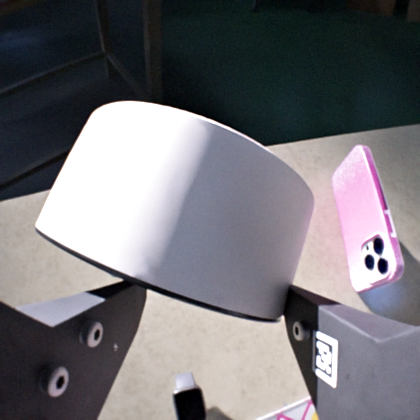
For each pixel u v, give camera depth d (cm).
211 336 23.8
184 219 7.2
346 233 30.2
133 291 8.5
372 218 25.7
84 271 24.7
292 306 9.1
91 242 6.9
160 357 22.2
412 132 43.7
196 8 200.8
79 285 24.0
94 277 24.6
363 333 5.4
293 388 22.4
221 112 143.9
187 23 186.1
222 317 24.8
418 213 34.8
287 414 20.9
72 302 6.2
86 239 7.0
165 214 7.1
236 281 7.5
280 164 8.7
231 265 7.5
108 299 6.9
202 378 21.9
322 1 256.6
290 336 9.0
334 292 27.6
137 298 8.9
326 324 6.9
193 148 7.7
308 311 7.9
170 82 150.0
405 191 36.4
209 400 21.1
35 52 149.7
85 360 5.7
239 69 165.5
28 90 132.8
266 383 22.4
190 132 7.8
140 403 20.0
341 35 219.3
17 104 127.0
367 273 25.7
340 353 6.1
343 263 29.4
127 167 7.5
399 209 34.5
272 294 8.5
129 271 6.7
